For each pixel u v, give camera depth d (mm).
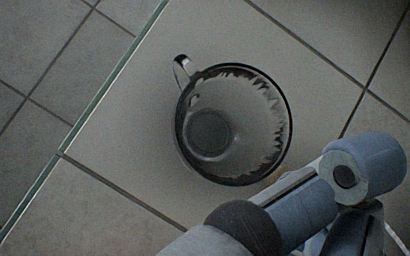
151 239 325
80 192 315
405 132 398
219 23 360
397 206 387
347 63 389
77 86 1194
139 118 333
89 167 319
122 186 324
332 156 100
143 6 1270
